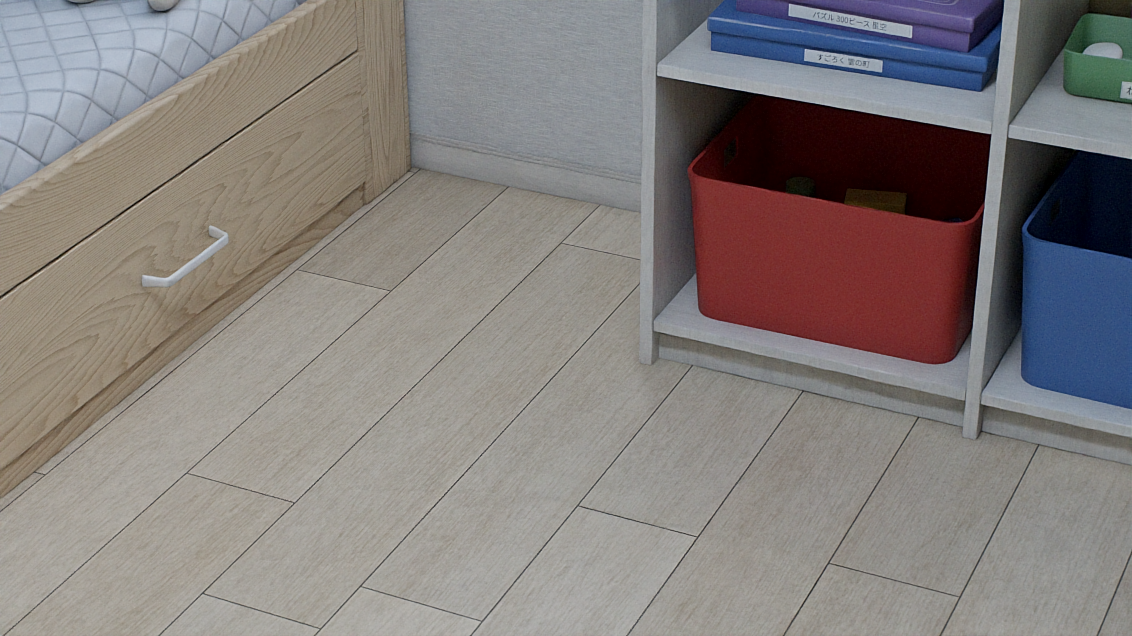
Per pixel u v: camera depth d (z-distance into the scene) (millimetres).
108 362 2637
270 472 2550
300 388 2717
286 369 2758
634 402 2682
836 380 2674
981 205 2558
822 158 2902
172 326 2751
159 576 2371
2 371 2447
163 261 2702
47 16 2693
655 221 2663
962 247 2538
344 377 2739
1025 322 2551
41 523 2461
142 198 2642
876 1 2486
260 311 2891
